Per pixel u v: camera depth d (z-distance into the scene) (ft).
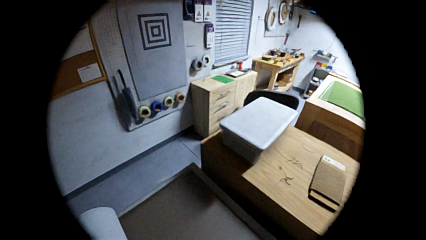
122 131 4.739
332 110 2.102
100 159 4.592
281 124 1.826
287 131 2.304
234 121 1.888
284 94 4.028
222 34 5.820
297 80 10.829
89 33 2.797
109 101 3.992
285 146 2.040
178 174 2.093
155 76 4.532
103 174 4.915
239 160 1.856
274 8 6.770
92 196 4.491
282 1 7.189
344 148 2.583
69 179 4.011
